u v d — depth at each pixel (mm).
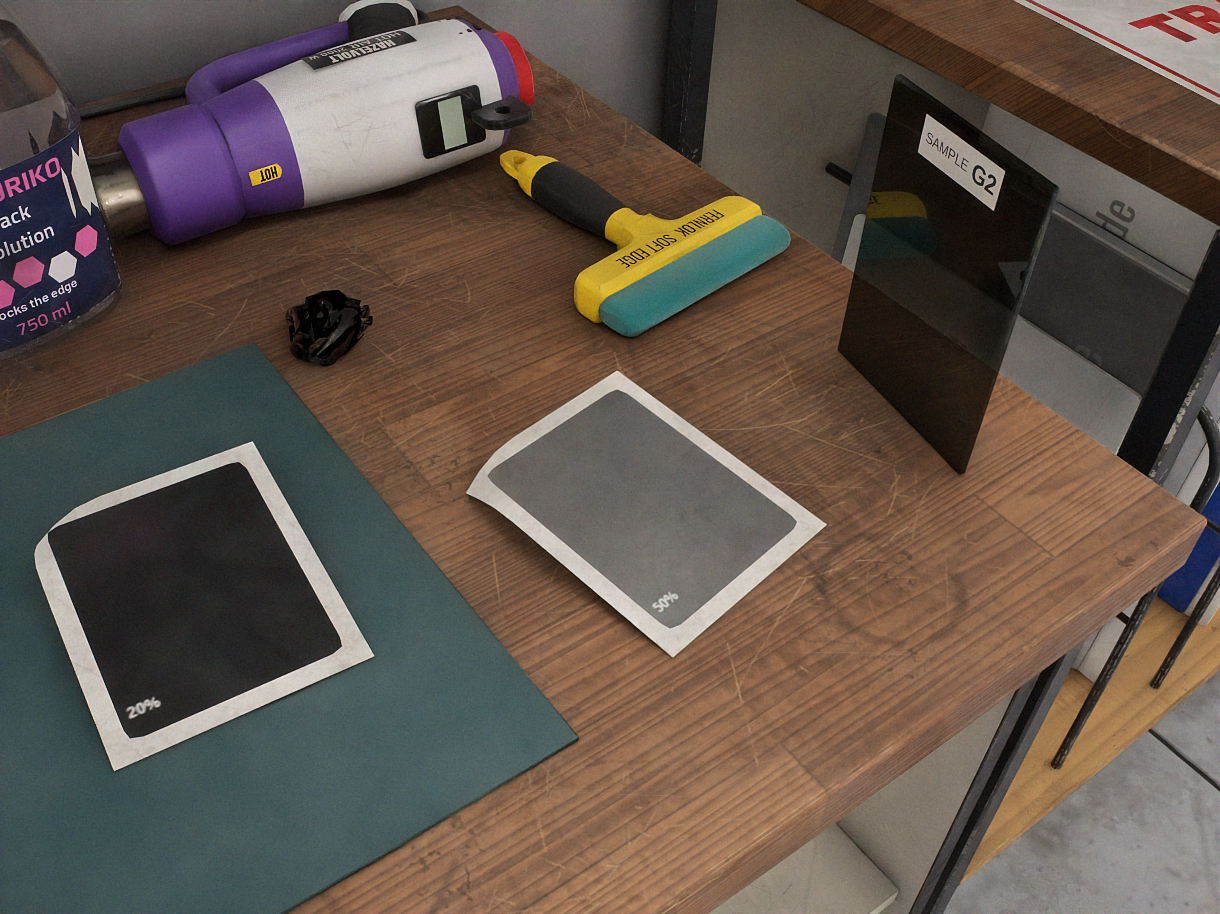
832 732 446
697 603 486
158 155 611
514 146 748
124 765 421
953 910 1320
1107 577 506
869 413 577
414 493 528
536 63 832
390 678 454
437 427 559
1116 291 1013
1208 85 763
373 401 571
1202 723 1510
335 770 425
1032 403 587
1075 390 1072
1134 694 1406
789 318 629
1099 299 1029
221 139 625
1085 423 1075
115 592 468
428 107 658
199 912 385
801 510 526
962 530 523
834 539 517
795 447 558
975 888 1340
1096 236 1019
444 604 481
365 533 507
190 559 482
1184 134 713
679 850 410
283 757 428
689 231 645
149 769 422
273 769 424
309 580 481
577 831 413
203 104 644
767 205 1245
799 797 426
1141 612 1137
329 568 492
